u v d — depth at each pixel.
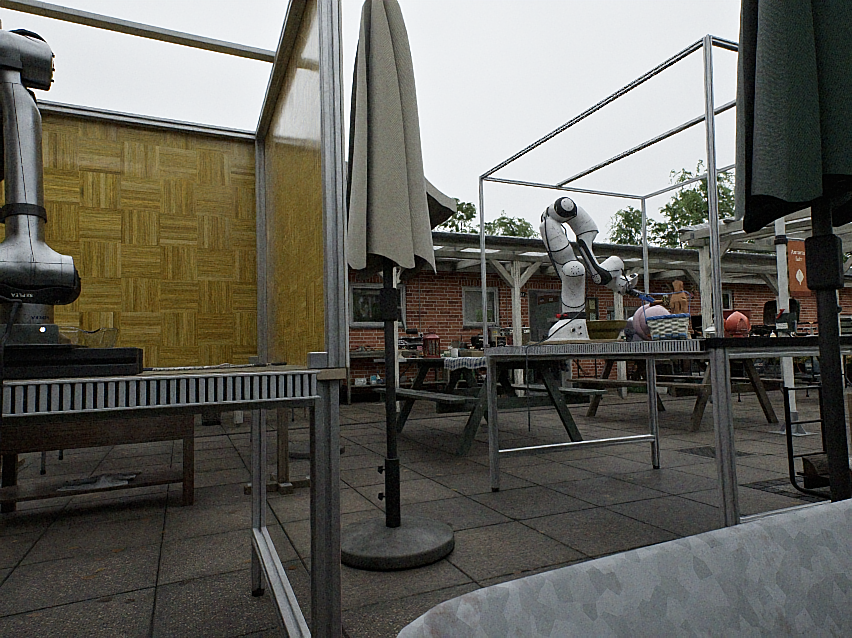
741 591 0.517
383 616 1.650
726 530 0.553
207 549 2.277
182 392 0.782
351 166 2.319
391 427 2.233
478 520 2.556
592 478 3.345
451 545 2.143
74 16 1.291
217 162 1.894
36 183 0.821
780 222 5.022
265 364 1.140
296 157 1.333
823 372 1.426
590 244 2.724
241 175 1.923
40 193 0.825
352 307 9.539
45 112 1.705
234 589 1.878
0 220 0.806
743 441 4.588
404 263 2.110
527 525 2.468
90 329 1.720
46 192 1.698
